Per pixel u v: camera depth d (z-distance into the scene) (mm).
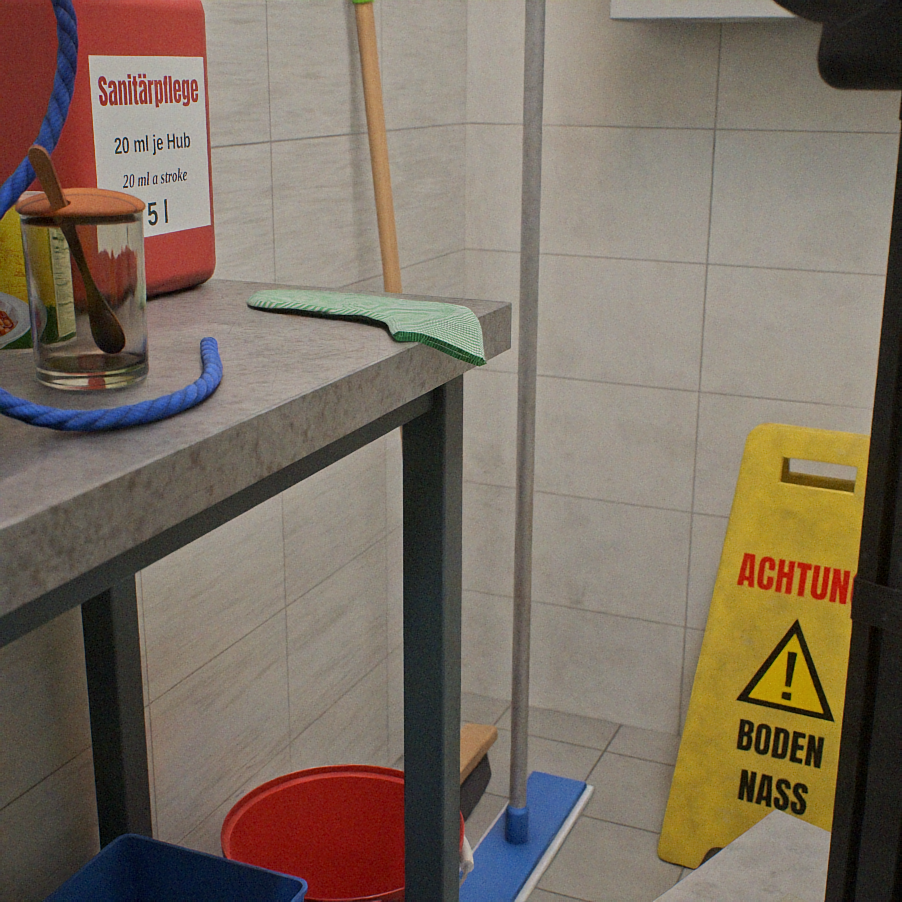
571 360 2123
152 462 652
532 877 1810
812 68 1863
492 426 2210
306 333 960
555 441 2171
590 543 2192
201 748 1580
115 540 632
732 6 1760
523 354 1675
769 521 1807
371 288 1854
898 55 626
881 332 710
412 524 1106
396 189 1890
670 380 2064
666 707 2213
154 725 1482
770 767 1800
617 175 2015
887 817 767
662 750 2171
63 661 1320
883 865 776
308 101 1634
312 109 1645
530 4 1556
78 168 982
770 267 1957
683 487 2101
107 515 624
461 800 1944
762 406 2016
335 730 1913
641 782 2074
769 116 1903
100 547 622
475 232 2133
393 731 2109
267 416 749
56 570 594
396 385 904
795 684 1787
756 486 1816
